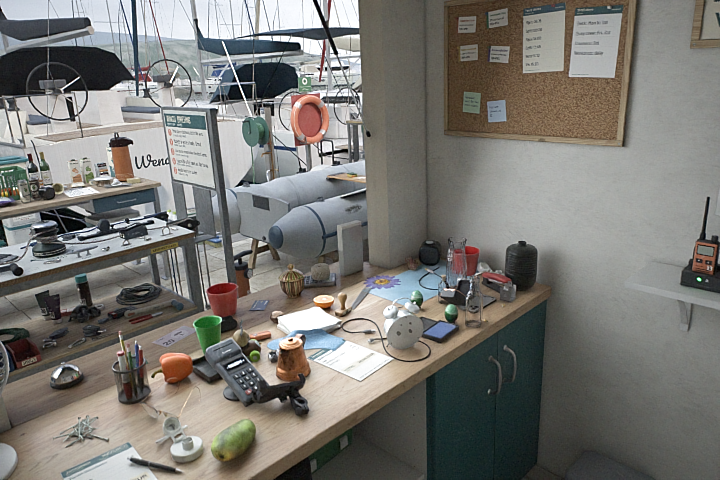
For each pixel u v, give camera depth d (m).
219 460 1.182
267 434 1.295
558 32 1.808
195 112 3.194
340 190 5.459
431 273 2.225
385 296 2.026
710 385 1.752
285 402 1.415
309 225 3.939
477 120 2.106
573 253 1.972
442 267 2.284
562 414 2.171
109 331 2.989
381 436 1.847
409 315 1.607
